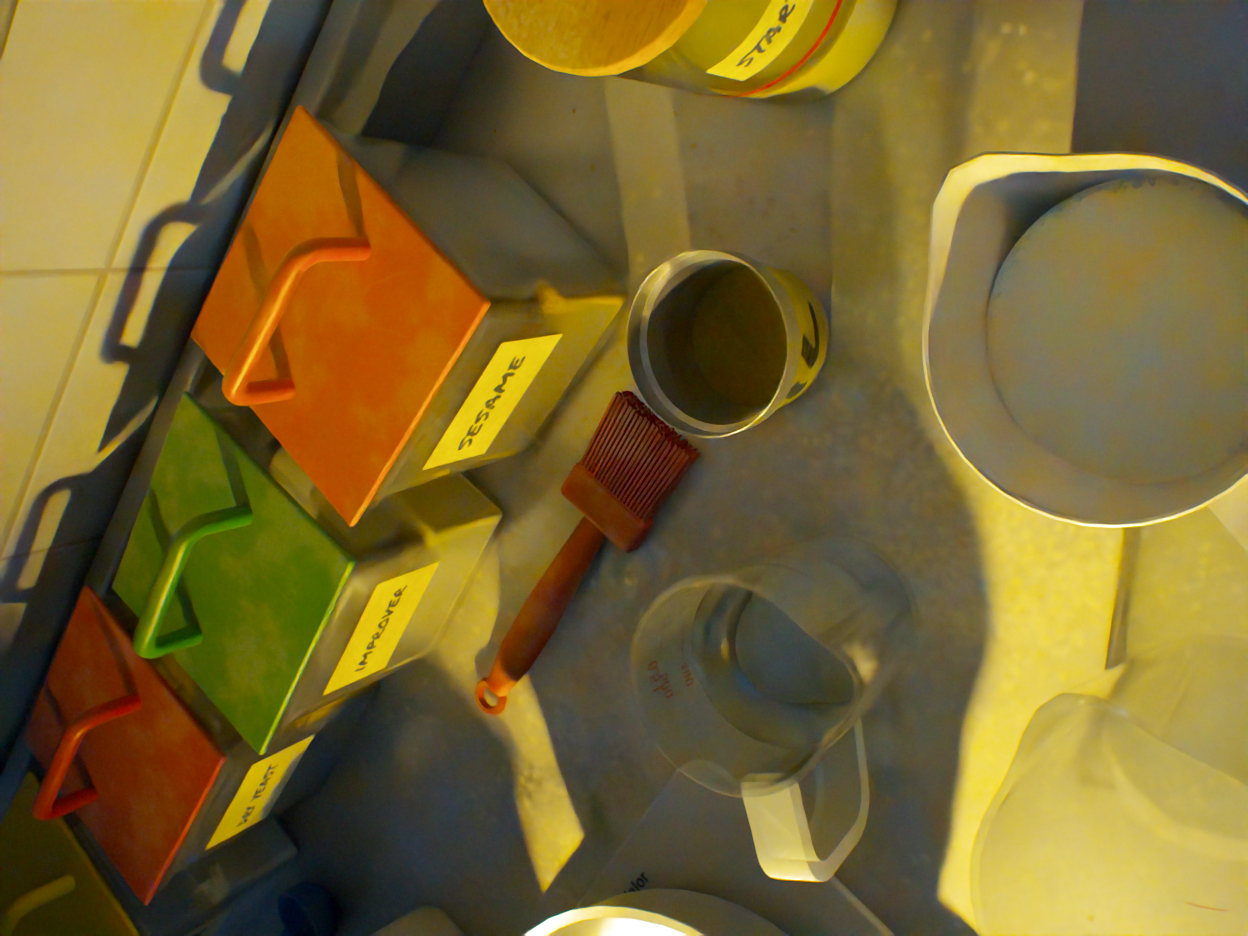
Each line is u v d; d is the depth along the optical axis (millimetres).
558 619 660
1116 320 409
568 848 692
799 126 550
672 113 583
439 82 633
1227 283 389
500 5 429
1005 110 501
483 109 641
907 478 549
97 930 722
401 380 522
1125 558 504
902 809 578
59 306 586
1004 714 543
